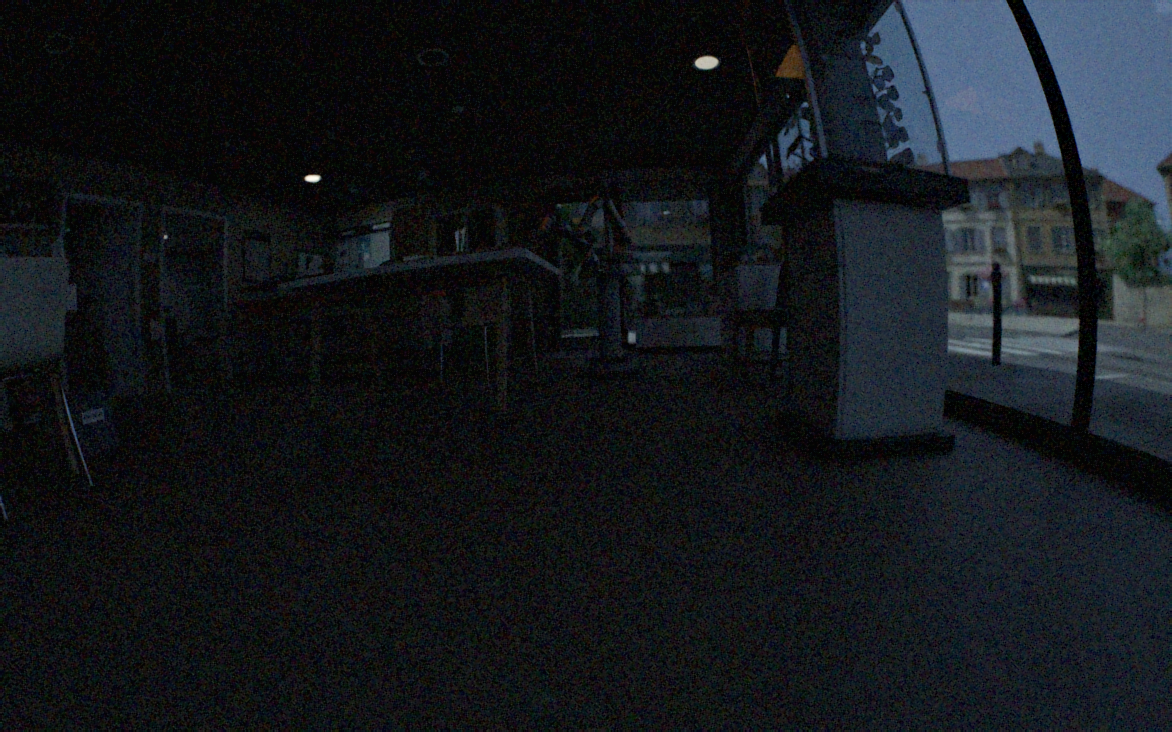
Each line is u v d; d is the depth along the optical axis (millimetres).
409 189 5482
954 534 562
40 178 1437
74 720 139
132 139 2116
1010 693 205
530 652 473
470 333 3737
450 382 3136
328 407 2255
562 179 5396
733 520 799
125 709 210
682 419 1681
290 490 1002
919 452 995
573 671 436
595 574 654
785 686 362
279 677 370
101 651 273
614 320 3037
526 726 351
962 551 505
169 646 352
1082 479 540
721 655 436
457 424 1771
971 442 995
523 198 5517
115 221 2772
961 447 974
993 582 397
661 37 2372
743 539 719
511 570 674
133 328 2888
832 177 917
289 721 306
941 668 298
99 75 1181
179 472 1059
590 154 4735
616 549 732
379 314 3738
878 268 992
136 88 1555
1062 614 254
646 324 4889
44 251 1668
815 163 929
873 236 982
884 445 1015
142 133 2121
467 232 5282
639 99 3348
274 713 310
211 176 3504
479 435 1581
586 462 1229
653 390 2398
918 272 967
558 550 739
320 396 2685
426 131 3738
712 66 2701
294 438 1557
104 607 362
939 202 899
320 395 2731
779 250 3215
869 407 1048
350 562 676
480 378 3295
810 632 442
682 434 1464
